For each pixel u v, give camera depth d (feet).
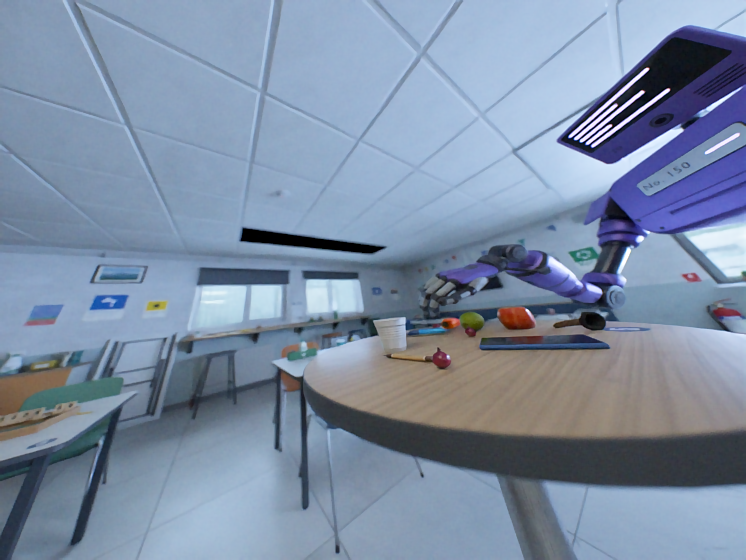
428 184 6.536
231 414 6.764
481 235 12.387
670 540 2.237
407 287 18.301
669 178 1.896
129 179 4.942
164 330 8.533
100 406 3.286
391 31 2.839
